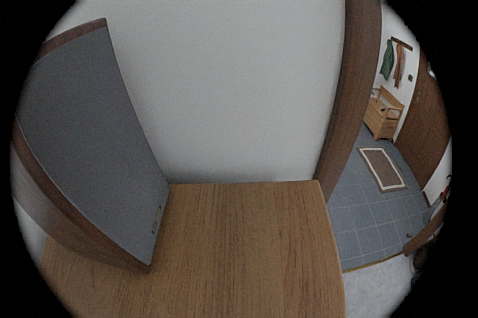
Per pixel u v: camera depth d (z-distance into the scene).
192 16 0.170
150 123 0.276
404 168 2.091
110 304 0.156
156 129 0.284
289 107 0.249
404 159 2.209
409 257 1.203
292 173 0.343
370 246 1.467
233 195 0.269
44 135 0.073
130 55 0.200
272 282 0.179
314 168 0.332
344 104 0.221
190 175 0.358
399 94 2.136
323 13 0.155
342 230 1.664
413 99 1.793
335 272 0.174
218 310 0.161
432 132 1.468
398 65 1.880
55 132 0.082
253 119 0.266
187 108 0.257
